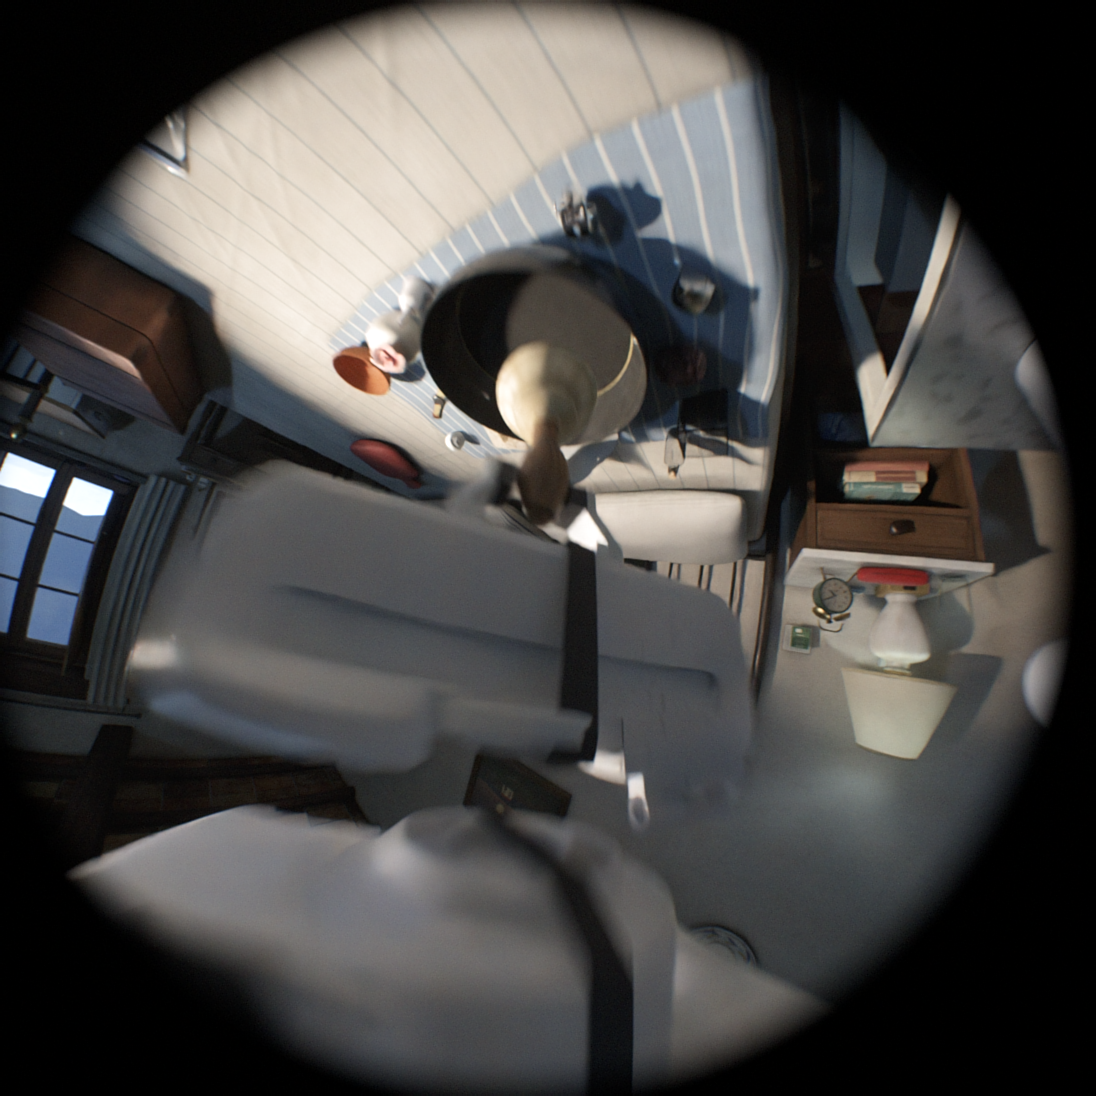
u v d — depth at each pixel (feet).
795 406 3.064
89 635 4.130
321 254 1.072
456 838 0.234
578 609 0.280
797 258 1.077
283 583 0.216
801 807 2.154
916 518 1.591
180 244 0.952
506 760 4.296
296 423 3.065
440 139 0.620
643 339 0.968
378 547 0.262
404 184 0.767
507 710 0.197
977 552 1.265
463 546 0.294
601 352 1.316
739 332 1.012
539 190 0.732
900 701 1.496
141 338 1.178
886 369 2.088
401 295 1.252
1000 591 1.539
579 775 3.644
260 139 0.571
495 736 0.187
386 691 0.199
